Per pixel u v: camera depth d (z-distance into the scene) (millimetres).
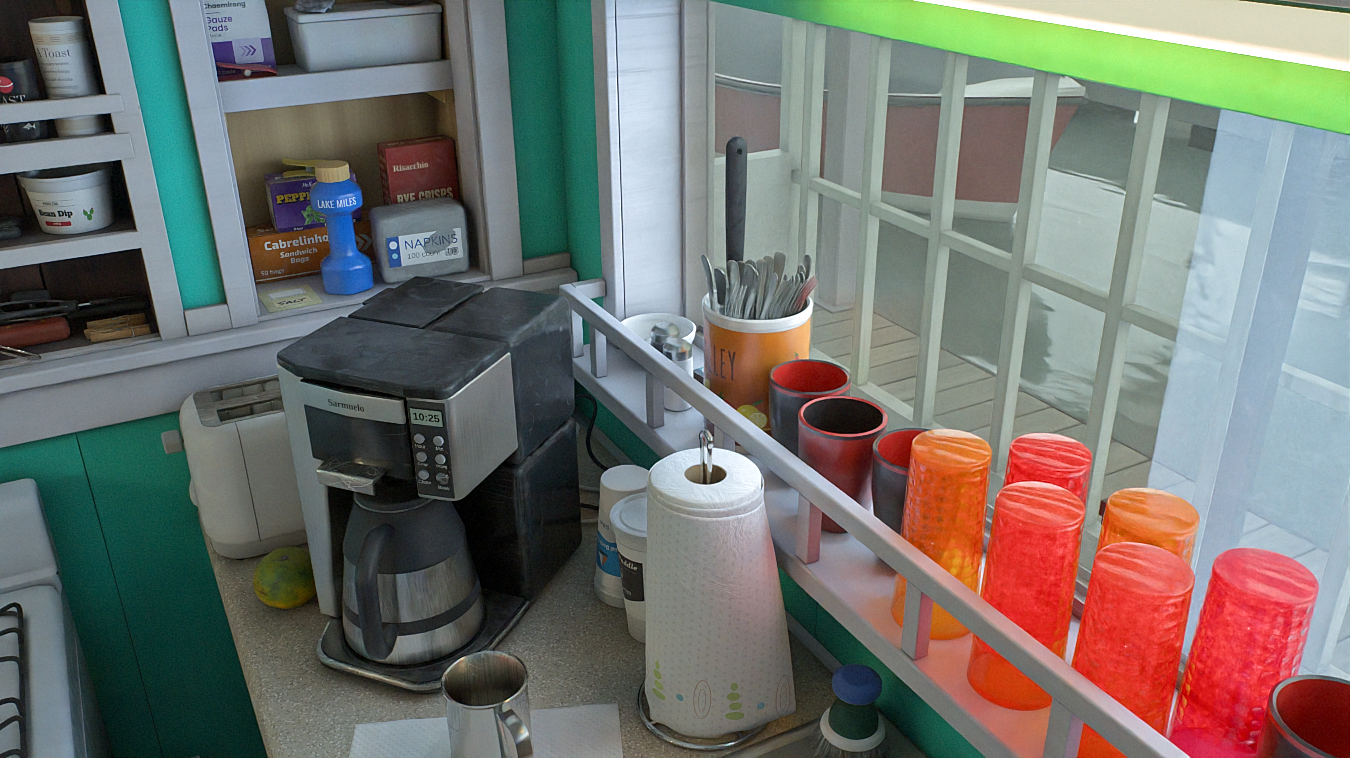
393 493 1216
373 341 1218
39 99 1349
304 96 1542
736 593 1095
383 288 1640
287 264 1668
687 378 1296
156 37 1365
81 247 1403
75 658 1460
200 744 1759
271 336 1533
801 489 1101
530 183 1667
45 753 1167
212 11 1508
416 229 1630
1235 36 604
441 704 1227
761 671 1136
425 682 1230
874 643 1037
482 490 1317
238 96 1503
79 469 1514
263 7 1539
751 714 1154
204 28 1385
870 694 1097
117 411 1491
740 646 1119
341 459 1186
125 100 1366
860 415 1185
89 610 1593
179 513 1603
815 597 1116
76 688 1390
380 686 1254
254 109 1519
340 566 1316
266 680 1264
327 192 1554
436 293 1357
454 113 1669
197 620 1678
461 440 1151
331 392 1152
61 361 1437
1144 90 705
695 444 1356
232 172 1464
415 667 1249
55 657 1307
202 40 1379
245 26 1535
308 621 1361
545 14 1582
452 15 1568
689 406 1436
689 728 1169
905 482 1052
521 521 1317
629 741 1173
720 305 1277
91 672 1630
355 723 1202
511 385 1234
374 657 1171
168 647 1672
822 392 1195
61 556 1546
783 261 1344
